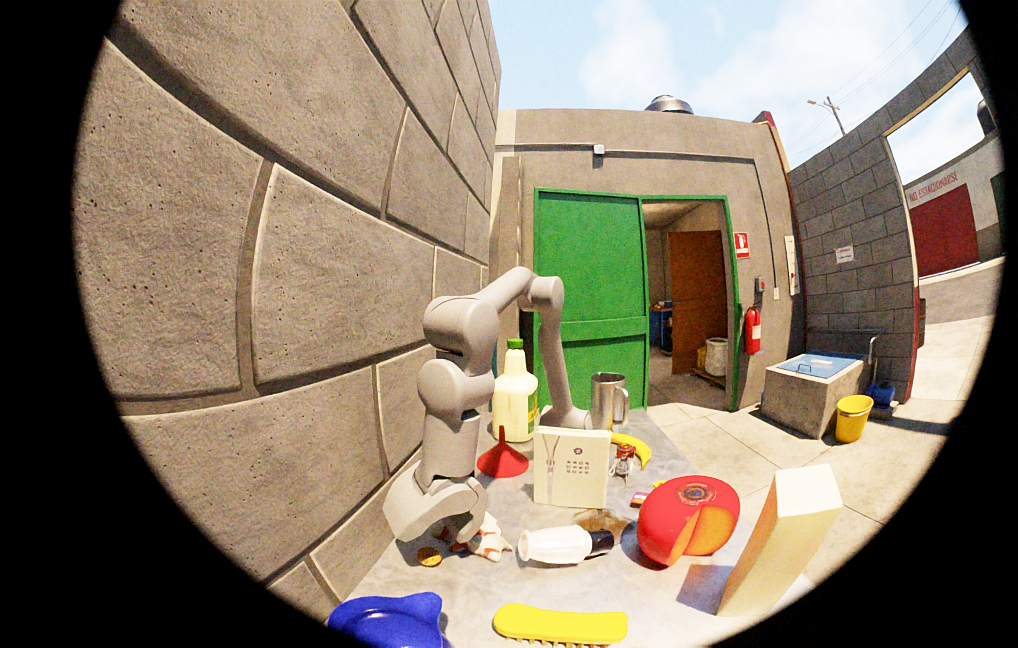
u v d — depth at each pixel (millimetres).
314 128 211
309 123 203
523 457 473
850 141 1392
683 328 3385
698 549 136
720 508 158
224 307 105
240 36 100
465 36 685
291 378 155
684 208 4768
